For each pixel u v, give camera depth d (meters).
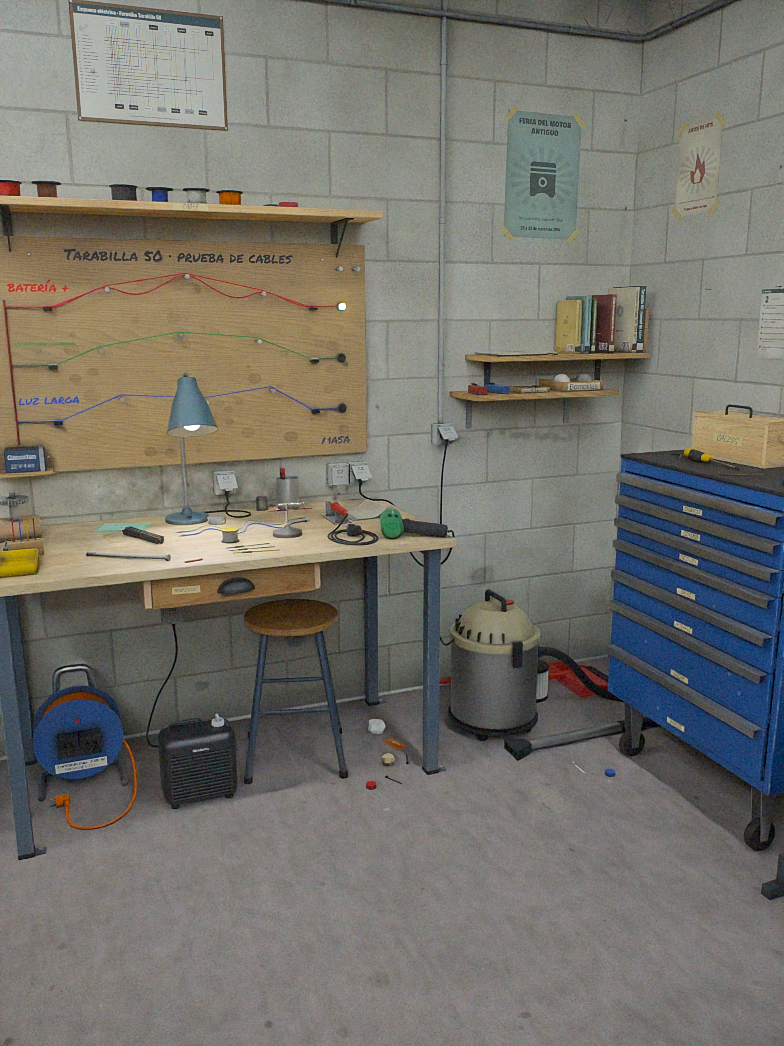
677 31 2.979
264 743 2.969
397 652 3.322
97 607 2.872
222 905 2.154
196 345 2.782
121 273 2.655
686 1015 1.808
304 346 2.910
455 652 2.981
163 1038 1.758
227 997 1.863
